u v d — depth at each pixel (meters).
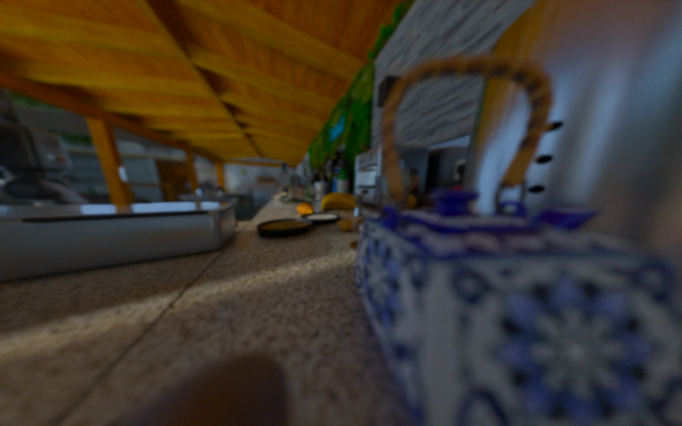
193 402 0.056
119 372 0.125
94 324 0.166
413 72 0.099
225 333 0.144
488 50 0.696
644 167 0.157
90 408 0.109
